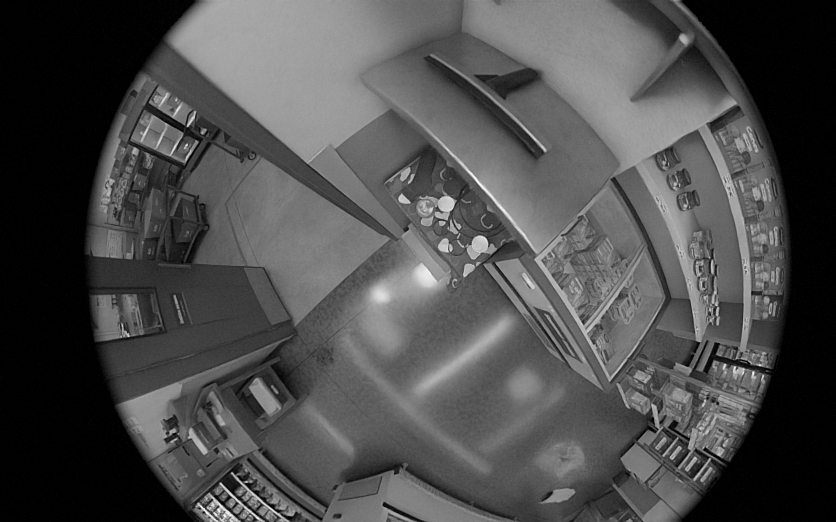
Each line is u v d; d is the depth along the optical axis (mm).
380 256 1649
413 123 289
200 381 575
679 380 462
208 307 798
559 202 268
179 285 610
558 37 173
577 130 275
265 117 228
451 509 1276
